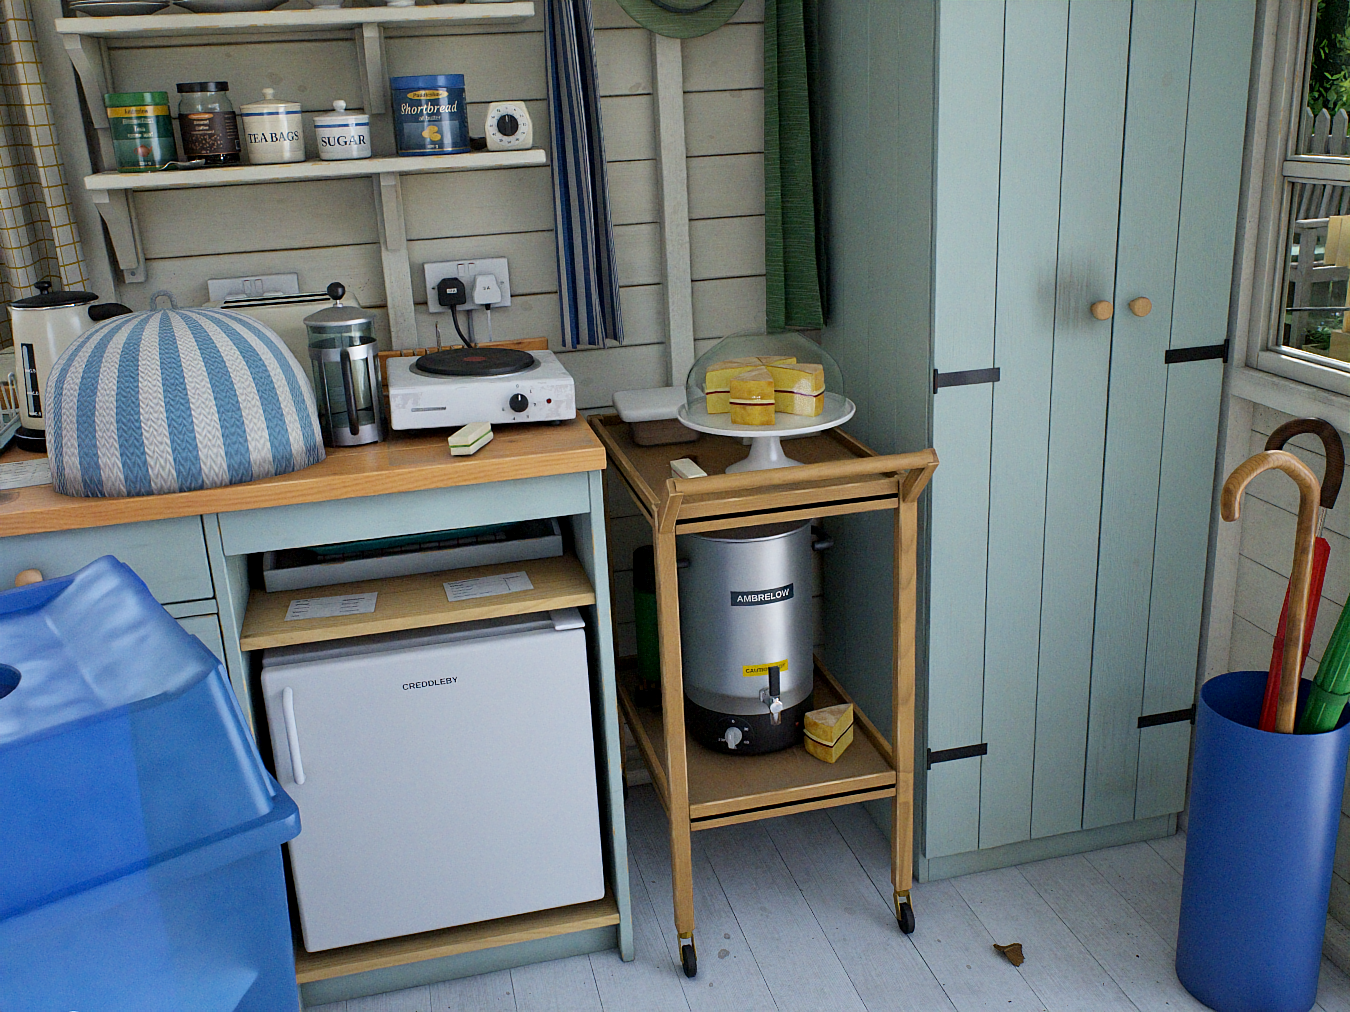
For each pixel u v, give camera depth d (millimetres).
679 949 2030
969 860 2243
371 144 2113
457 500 1774
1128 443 2043
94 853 1141
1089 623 2129
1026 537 2050
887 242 2035
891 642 2225
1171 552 2125
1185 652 2194
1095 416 2014
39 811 1112
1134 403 2024
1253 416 2089
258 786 1226
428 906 1965
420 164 1979
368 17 1900
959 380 1938
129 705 1166
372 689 1838
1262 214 1975
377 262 2214
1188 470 2085
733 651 2059
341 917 1935
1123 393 2014
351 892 1927
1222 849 1822
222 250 2149
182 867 1171
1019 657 2116
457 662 1857
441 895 1964
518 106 2010
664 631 1850
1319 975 1963
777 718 2043
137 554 1693
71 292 1914
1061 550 2073
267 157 1964
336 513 1740
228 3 1863
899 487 1875
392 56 2122
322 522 1739
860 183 2117
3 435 1994
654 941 2117
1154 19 1843
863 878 2257
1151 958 2018
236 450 1678
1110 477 2054
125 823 1155
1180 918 1954
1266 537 2093
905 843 2065
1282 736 1724
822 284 2304
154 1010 1213
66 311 1870
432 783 1905
